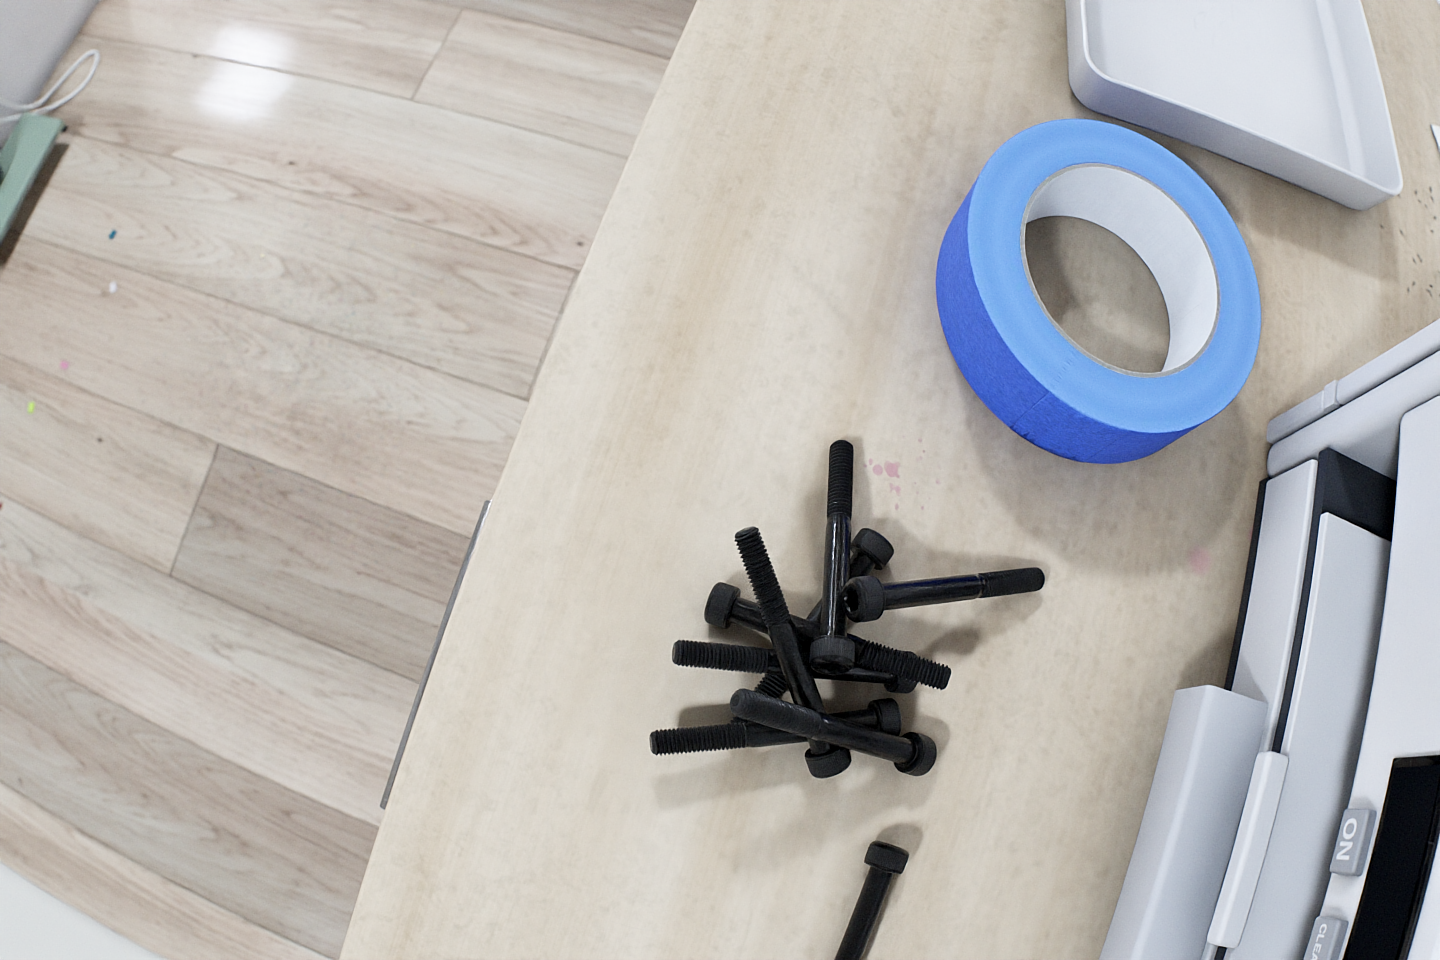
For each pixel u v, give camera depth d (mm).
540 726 316
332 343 1282
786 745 319
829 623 303
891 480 341
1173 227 342
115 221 1308
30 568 1182
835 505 325
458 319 1299
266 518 1224
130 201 1316
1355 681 275
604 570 329
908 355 352
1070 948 307
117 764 1134
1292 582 298
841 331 353
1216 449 352
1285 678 287
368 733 1170
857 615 298
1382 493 298
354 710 1176
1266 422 357
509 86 1388
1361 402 284
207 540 1212
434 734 313
